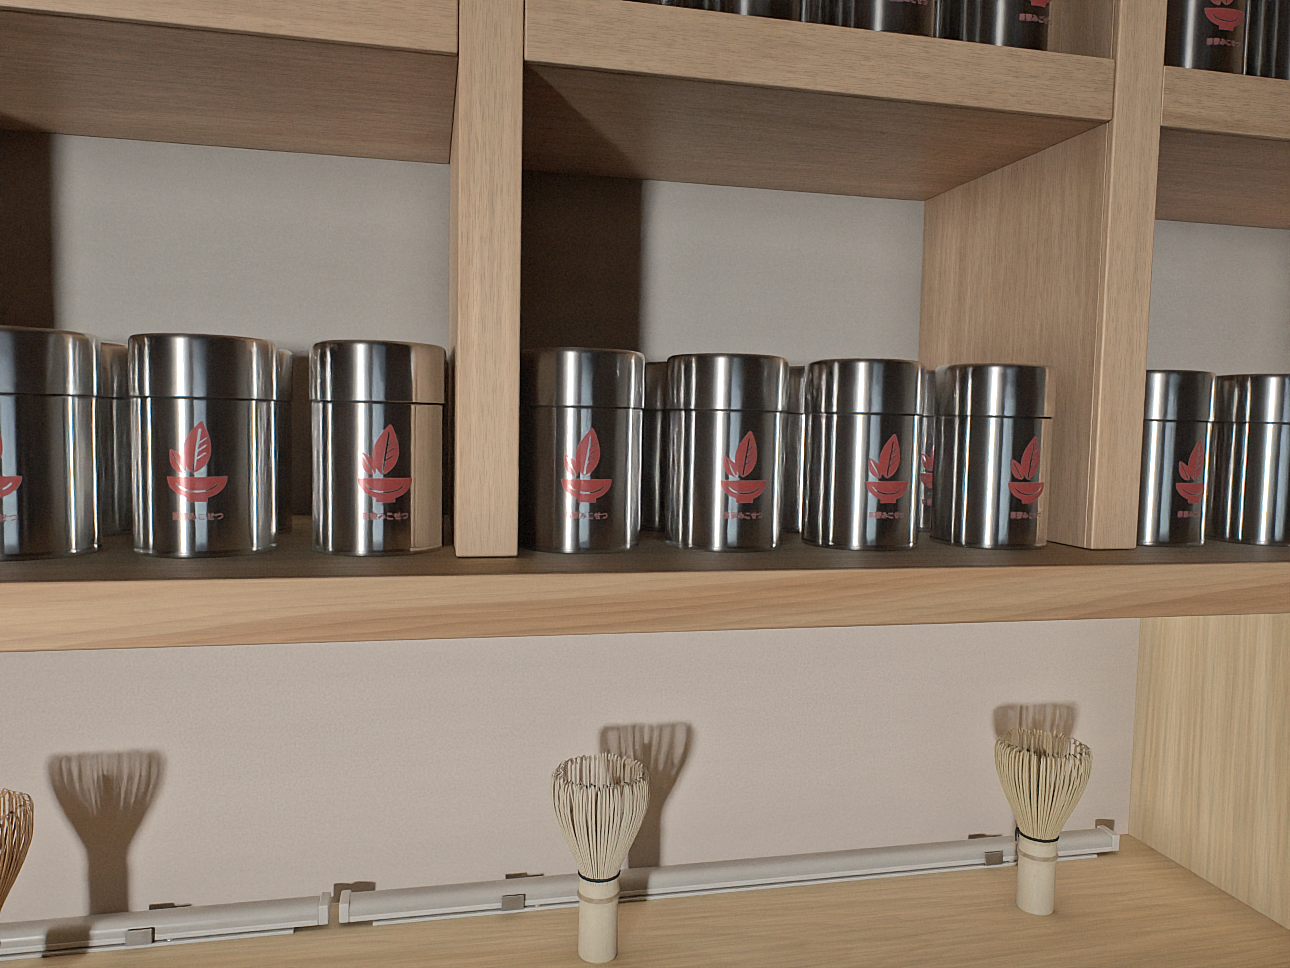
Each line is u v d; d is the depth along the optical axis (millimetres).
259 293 630
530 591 422
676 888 632
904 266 730
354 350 455
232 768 593
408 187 645
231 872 597
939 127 547
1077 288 556
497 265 458
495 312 460
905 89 499
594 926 550
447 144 602
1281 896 610
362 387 456
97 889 580
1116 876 672
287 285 633
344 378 456
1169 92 533
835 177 663
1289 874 604
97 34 436
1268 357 809
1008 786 614
